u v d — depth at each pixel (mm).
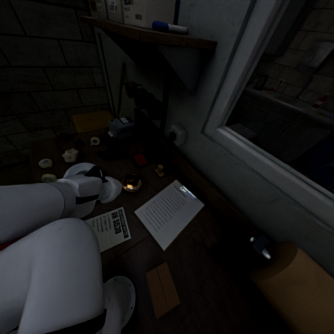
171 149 777
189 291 434
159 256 489
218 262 499
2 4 948
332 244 329
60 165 717
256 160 431
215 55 403
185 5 426
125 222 555
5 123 1383
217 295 435
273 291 269
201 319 394
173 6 369
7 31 1031
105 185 399
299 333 247
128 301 354
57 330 80
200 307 411
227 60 380
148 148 908
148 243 514
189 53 391
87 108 1721
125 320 369
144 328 369
